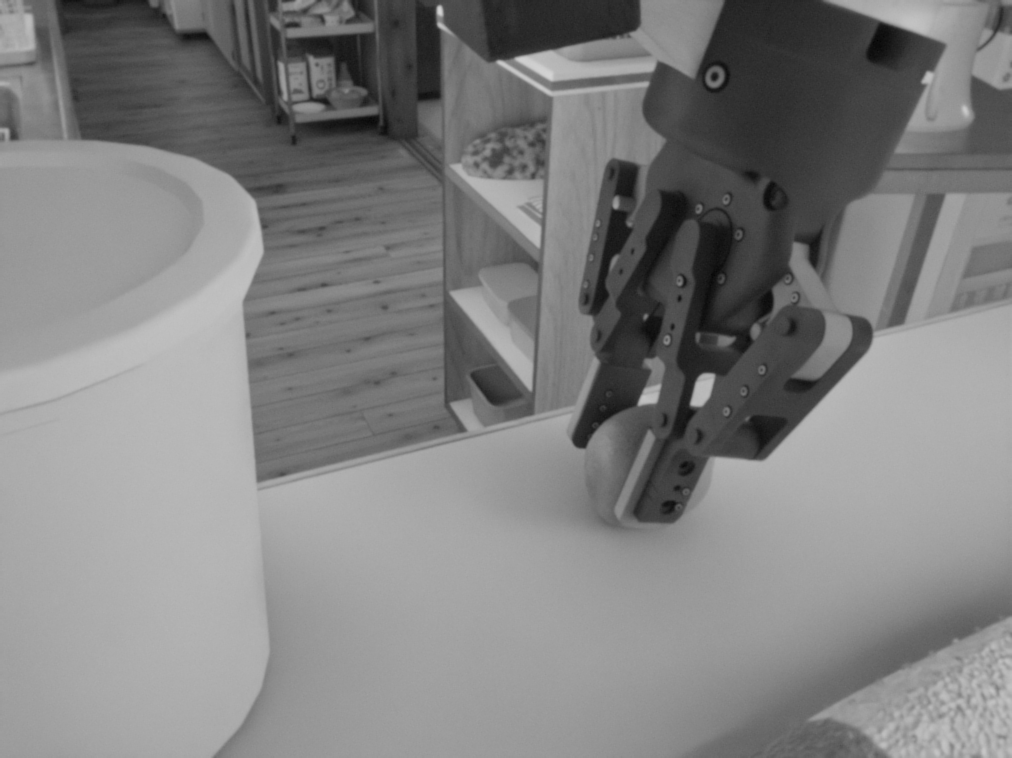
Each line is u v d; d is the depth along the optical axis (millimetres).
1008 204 1539
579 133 1335
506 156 1689
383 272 2758
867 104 235
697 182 283
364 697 274
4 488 168
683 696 278
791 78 232
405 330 2473
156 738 230
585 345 1563
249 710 269
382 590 310
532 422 396
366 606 304
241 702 258
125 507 188
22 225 206
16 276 185
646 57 1345
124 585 198
